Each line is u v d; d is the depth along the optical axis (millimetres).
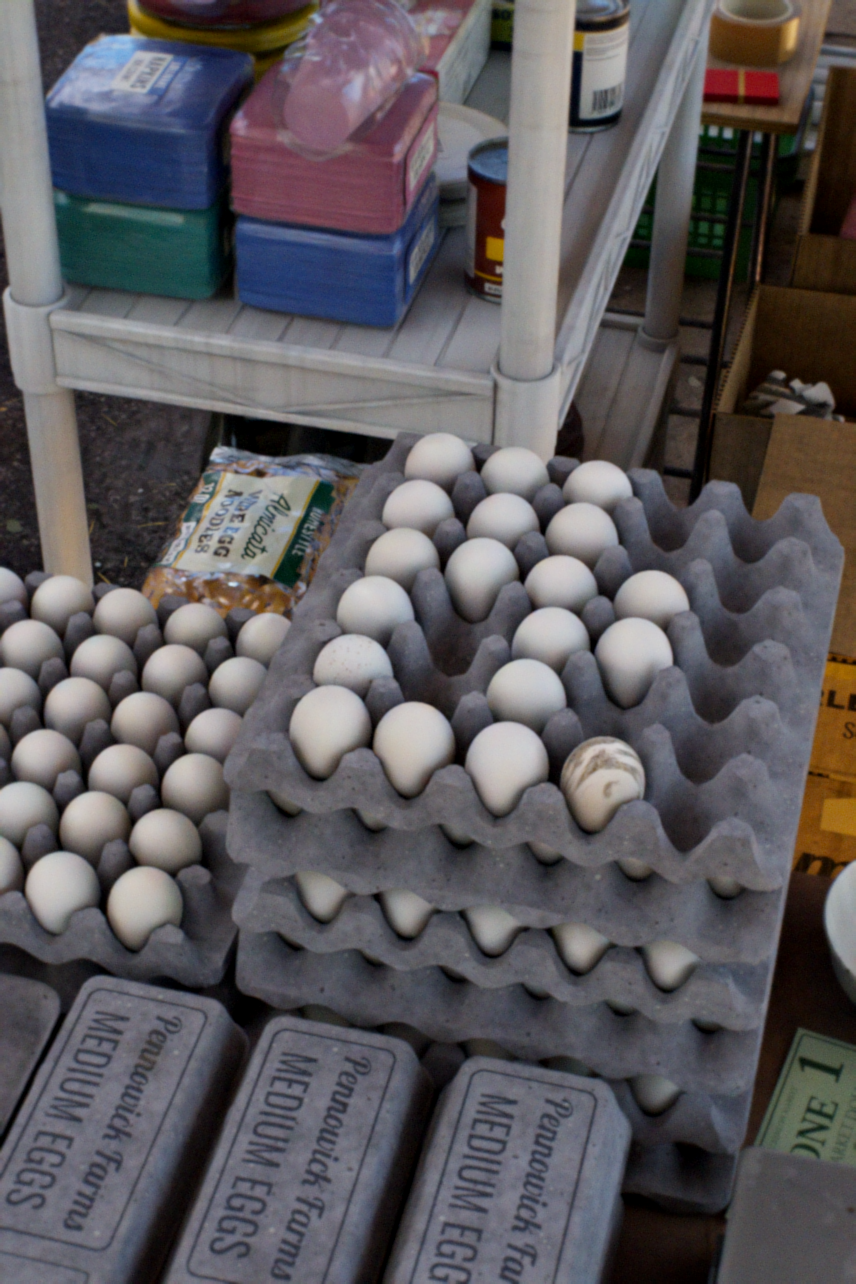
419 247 1590
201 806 1329
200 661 1419
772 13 2502
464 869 1174
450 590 1242
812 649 1236
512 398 1515
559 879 1164
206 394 1583
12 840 1309
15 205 1524
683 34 1942
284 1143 1152
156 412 3228
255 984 1254
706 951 1143
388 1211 1154
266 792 1222
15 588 1472
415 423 1553
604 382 2343
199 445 3165
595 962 1185
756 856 1094
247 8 1609
